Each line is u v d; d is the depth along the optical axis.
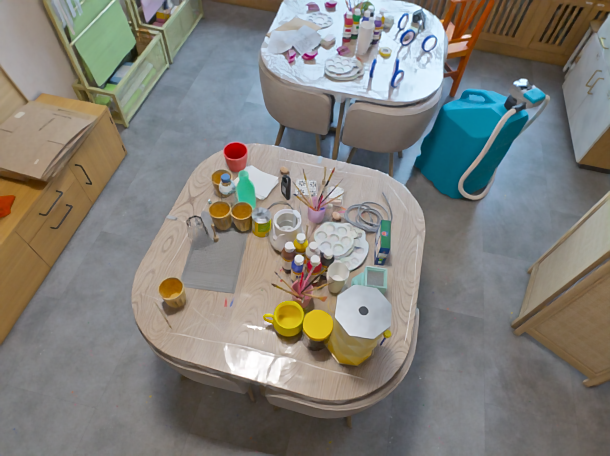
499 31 3.651
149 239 2.493
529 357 2.242
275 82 2.266
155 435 1.920
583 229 2.016
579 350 2.057
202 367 1.404
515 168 3.020
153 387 2.034
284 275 1.576
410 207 1.797
